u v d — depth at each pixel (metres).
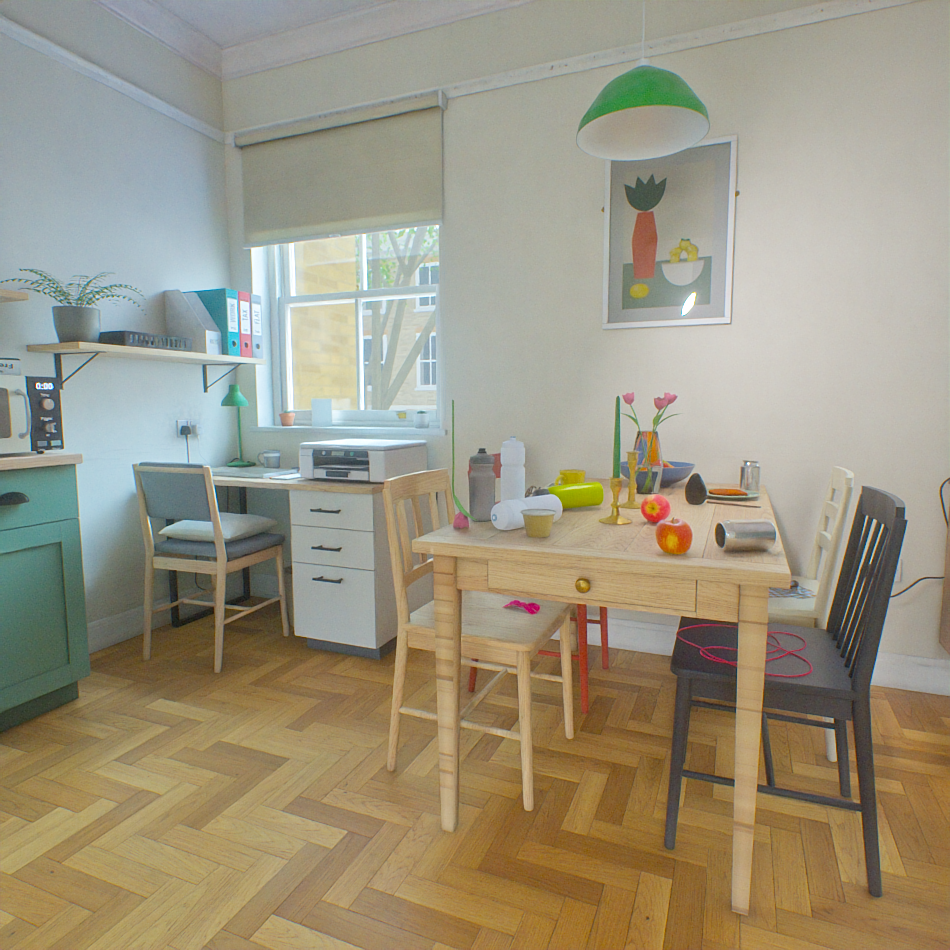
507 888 1.395
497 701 2.274
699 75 2.433
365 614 2.577
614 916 1.318
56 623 2.171
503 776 1.815
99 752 1.946
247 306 3.121
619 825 1.604
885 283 2.269
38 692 2.115
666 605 1.324
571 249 2.686
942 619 2.267
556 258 2.714
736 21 2.368
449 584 1.501
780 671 1.444
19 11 2.376
